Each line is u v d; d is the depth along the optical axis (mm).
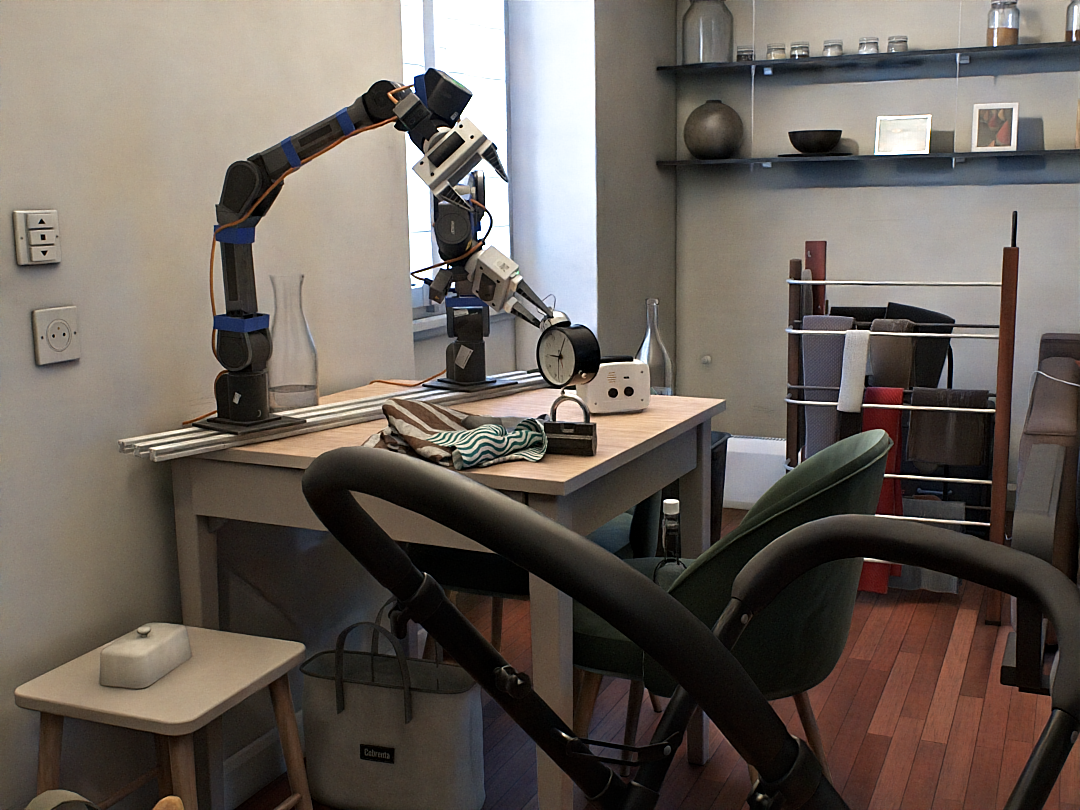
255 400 2033
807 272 3588
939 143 4247
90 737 1972
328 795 2293
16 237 1774
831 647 1893
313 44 2434
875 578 3354
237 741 2329
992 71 4140
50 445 1862
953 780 2374
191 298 2140
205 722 1679
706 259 4655
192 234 2133
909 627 3205
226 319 1993
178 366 2118
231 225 1969
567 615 1796
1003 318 3071
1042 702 2725
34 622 1851
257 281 2309
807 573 1792
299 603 2495
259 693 2386
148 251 2035
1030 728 2596
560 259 3981
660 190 4481
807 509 1757
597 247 3928
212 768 2149
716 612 1793
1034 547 1490
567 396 1866
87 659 1874
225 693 1736
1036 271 4188
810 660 1854
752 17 4435
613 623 674
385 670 2341
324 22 2465
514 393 2470
